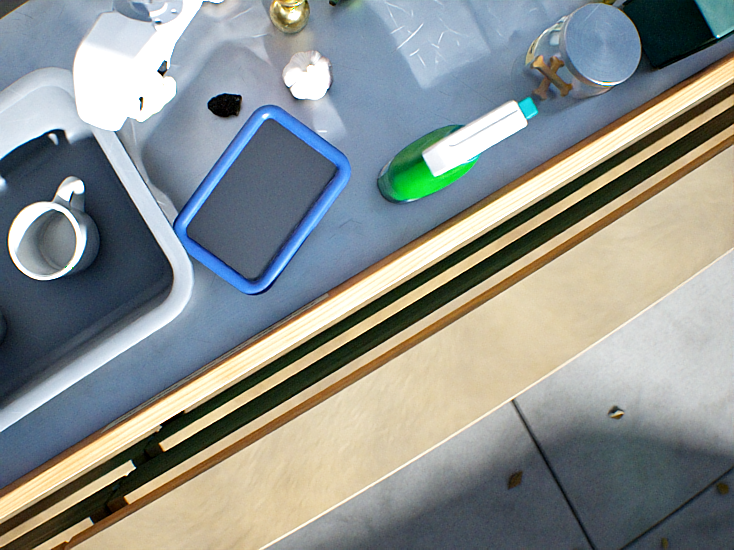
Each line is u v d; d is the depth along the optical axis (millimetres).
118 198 766
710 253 759
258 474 715
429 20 797
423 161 648
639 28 809
